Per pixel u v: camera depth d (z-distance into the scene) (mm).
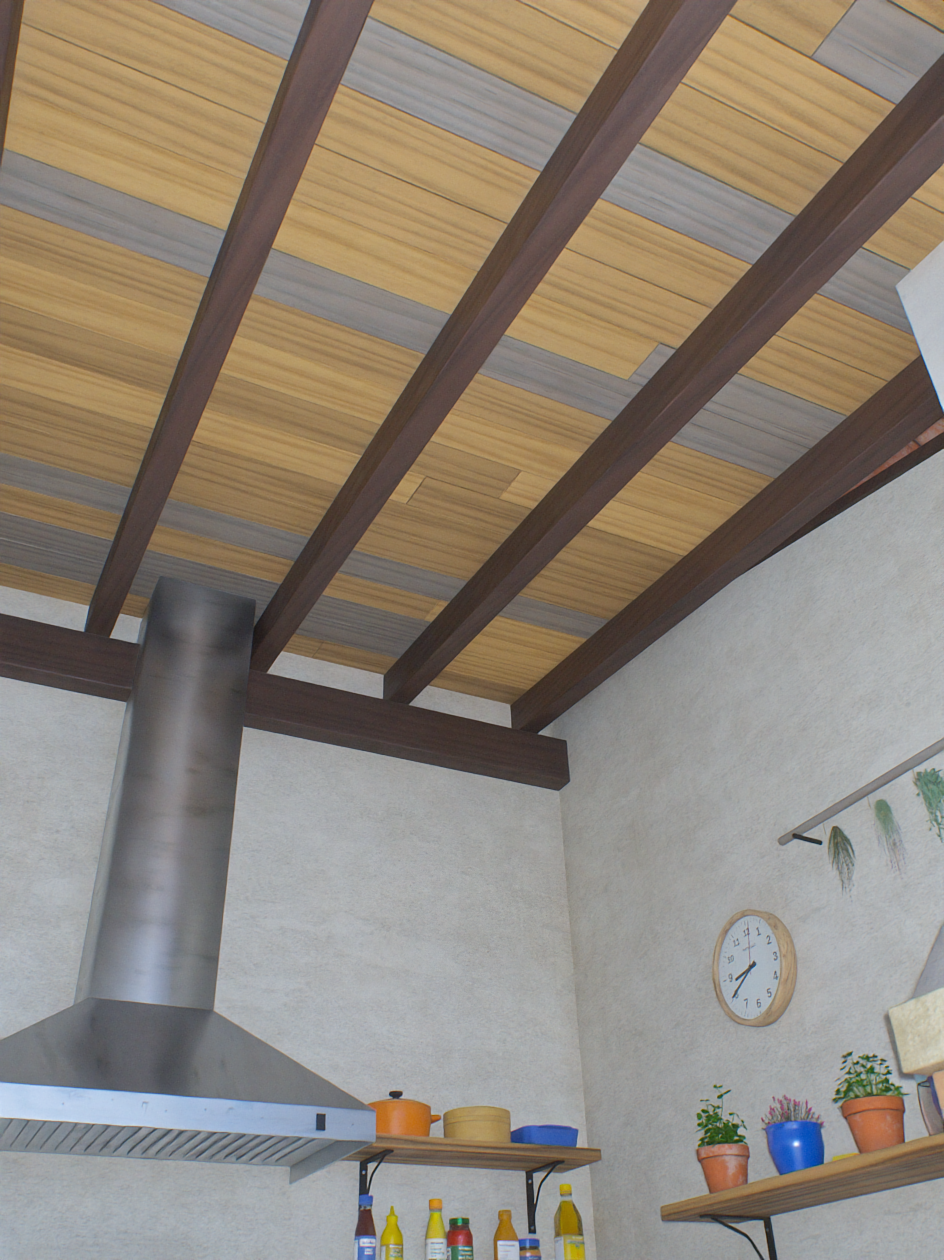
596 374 2778
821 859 2878
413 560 3504
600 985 3675
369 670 4138
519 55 2060
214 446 3038
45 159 2265
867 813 2769
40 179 2306
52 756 3433
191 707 3392
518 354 2722
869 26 2004
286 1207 3045
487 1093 3474
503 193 2321
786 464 3071
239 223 2225
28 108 2167
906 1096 2465
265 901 3488
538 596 3677
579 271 2497
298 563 3458
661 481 3144
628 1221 3252
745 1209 2631
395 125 2188
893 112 2134
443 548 3444
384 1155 3068
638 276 2507
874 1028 2591
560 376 2786
